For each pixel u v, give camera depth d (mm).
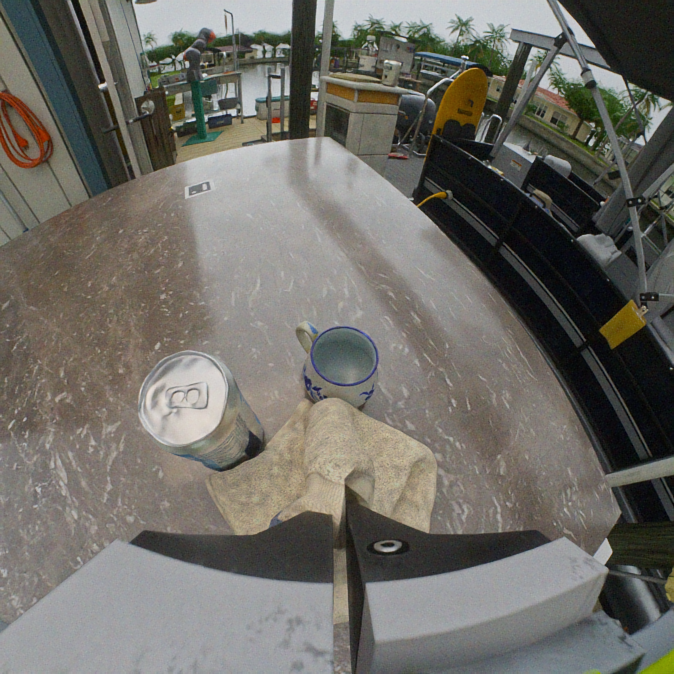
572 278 1129
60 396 231
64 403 228
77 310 299
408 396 285
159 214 426
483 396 291
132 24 1213
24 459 179
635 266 1720
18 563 119
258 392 273
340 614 152
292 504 82
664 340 1000
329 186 496
